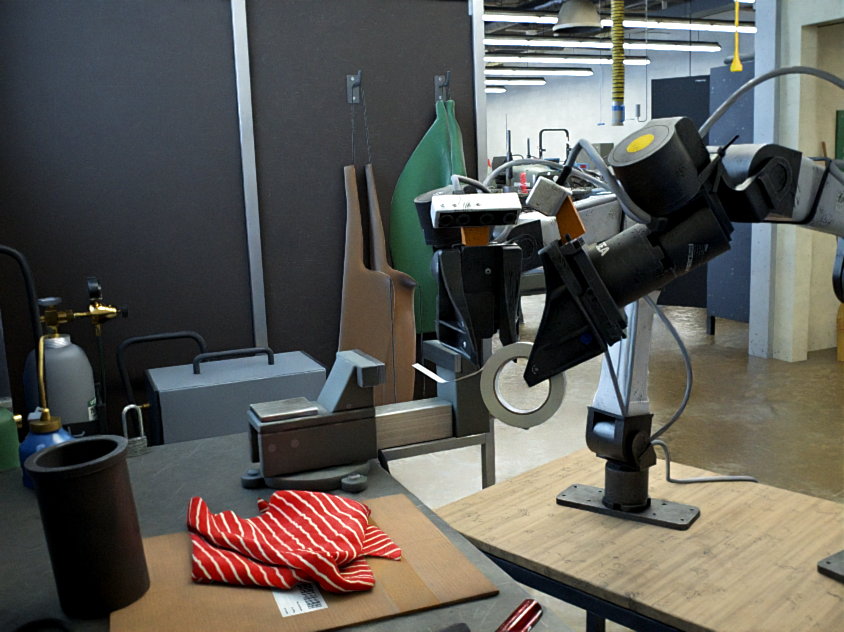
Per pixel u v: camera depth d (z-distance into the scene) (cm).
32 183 248.7
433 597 94.7
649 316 117.6
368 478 133.5
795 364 544.3
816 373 519.8
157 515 121.6
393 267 298.4
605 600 101.1
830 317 582.7
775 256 552.8
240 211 274.4
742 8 1773.5
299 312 287.1
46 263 253.3
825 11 496.6
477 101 300.4
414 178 293.8
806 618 91.6
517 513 123.4
